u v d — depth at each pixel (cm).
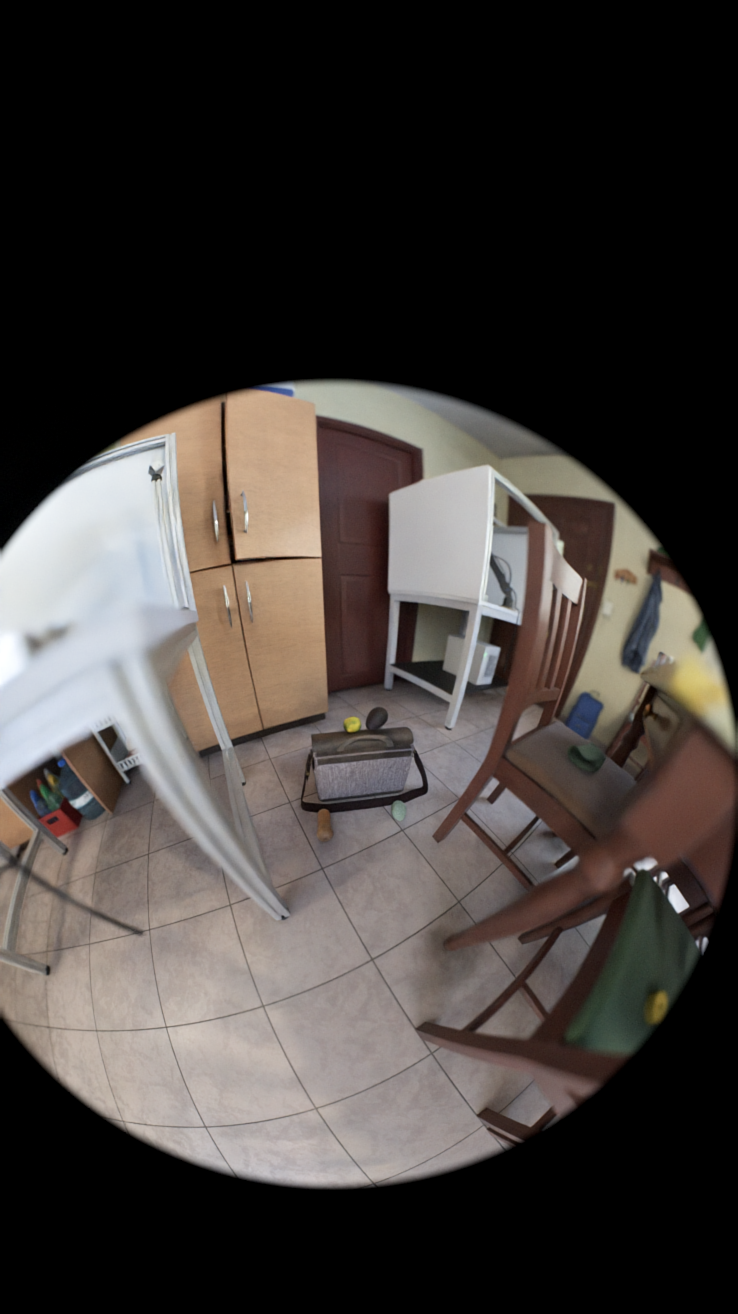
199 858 76.0
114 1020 29.2
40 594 20.2
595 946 18.0
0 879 46.4
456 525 59.9
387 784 91.1
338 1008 43.3
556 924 36.7
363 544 104.1
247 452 26.3
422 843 79.1
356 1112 20.8
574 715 126.6
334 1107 22.2
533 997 26.0
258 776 107.2
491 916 35.1
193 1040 32.6
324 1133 15.8
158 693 15.5
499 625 172.6
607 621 76.8
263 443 25.1
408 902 64.2
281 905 52.7
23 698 7.2
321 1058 33.1
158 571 39.8
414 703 159.6
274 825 87.0
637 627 52.4
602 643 89.8
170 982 43.9
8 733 7.6
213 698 72.0
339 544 99.7
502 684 140.4
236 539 52.1
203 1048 31.5
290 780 104.5
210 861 75.3
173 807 22.1
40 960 31.2
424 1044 33.8
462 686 111.4
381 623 150.7
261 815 90.5
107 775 93.7
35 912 44.4
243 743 128.0
